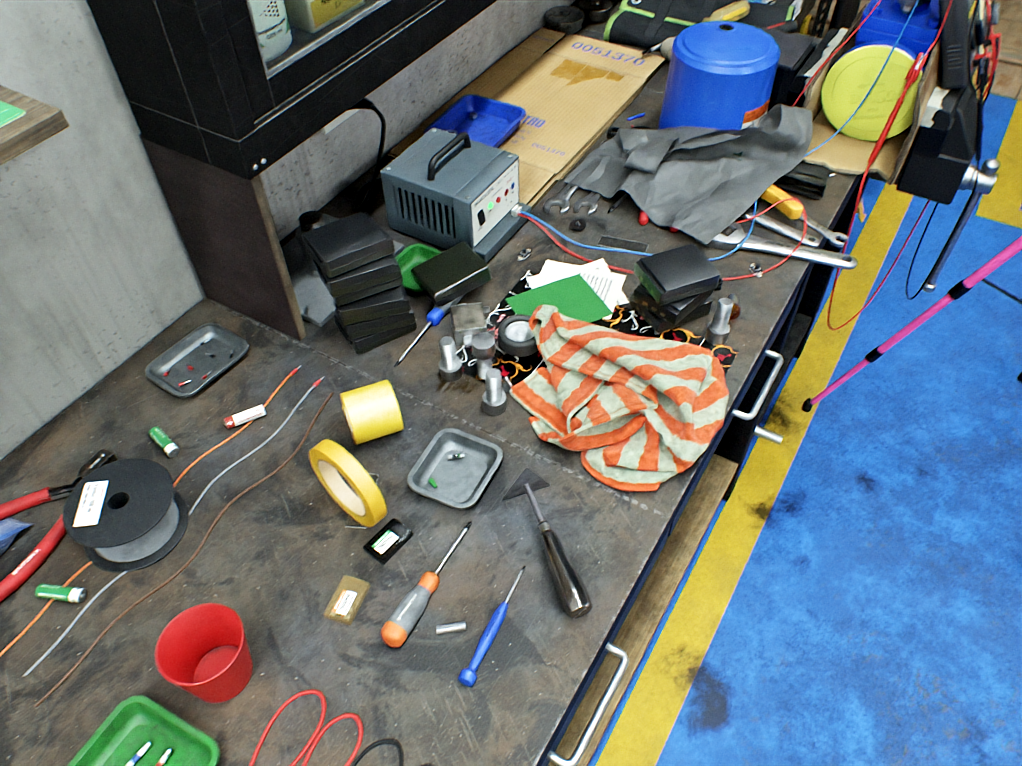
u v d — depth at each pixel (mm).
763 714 1583
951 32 1251
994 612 1718
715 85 1293
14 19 809
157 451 988
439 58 1435
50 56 854
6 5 797
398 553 891
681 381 958
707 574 1782
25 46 828
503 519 919
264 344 1106
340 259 972
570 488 946
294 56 903
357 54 982
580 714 1430
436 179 1168
